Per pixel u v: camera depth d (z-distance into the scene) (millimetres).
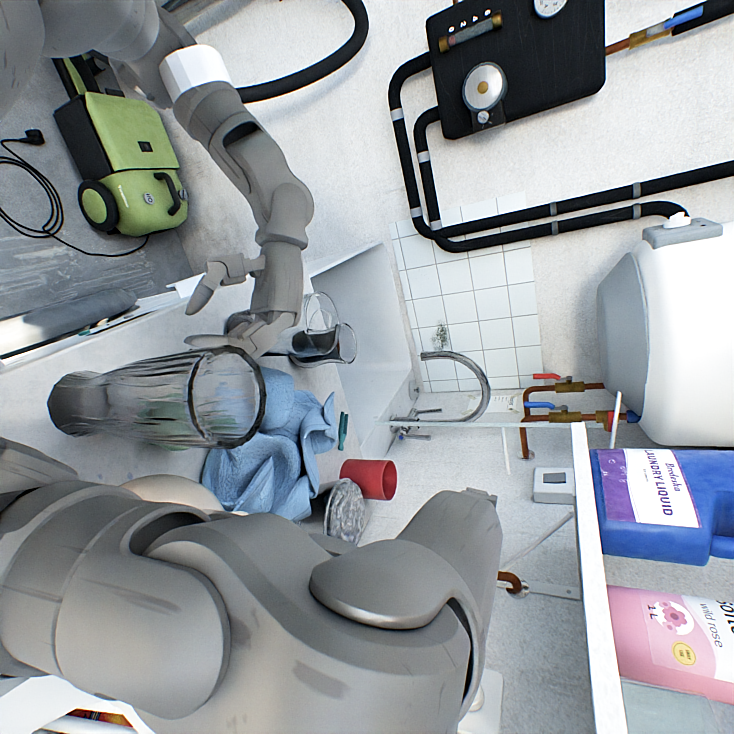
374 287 1341
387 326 1385
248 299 634
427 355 1074
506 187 1107
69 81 1256
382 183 1229
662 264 712
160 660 102
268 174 395
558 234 1107
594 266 1106
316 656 89
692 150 932
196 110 385
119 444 435
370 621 97
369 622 97
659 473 538
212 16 1212
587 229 1076
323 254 1407
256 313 435
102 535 130
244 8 1169
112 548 124
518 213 1074
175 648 102
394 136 1160
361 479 815
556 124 1006
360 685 86
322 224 1361
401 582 109
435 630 103
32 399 367
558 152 1029
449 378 1415
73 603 117
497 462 1024
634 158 977
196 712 105
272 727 91
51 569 126
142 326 469
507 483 945
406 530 172
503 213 1130
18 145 1148
